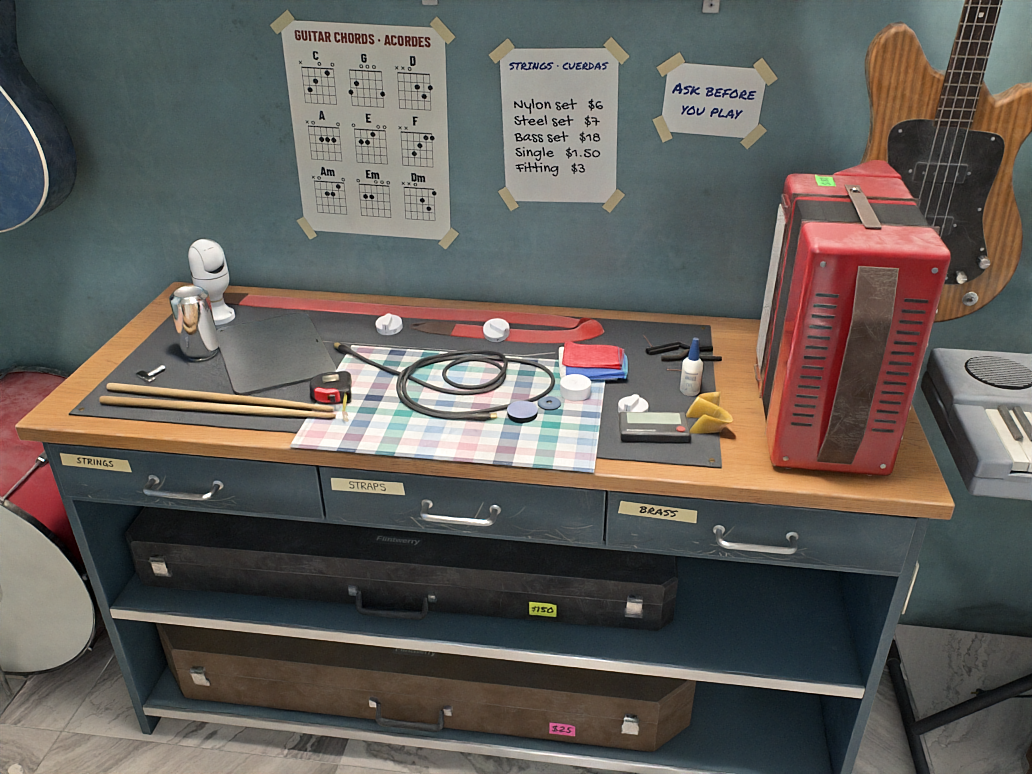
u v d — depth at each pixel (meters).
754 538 1.372
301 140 1.710
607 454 1.379
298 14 1.590
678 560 1.803
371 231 1.791
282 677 1.766
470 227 1.760
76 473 1.486
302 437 1.412
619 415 1.444
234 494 1.465
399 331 1.708
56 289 1.964
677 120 1.599
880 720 1.919
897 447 1.299
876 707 1.947
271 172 1.754
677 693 1.692
